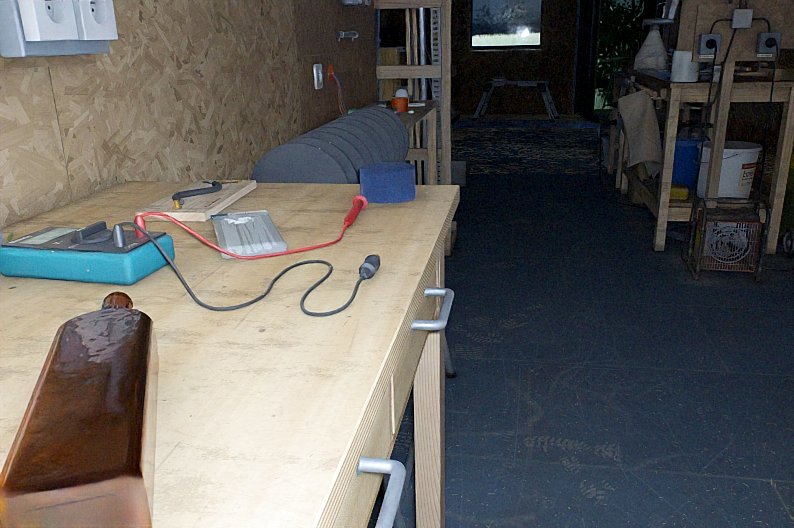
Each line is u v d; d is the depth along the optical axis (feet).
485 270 10.883
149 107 4.213
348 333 1.842
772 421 6.514
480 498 5.531
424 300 2.950
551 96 30.441
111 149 3.836
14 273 2.321
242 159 5.654
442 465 3.974
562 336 8.448
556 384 7.297
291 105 6.813
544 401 6.966
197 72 4.820
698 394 7.029
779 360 7.706
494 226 13.368
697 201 10.487
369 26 10.131
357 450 1.410
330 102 8.200
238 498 1.189
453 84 31.056
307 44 7.253
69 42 3.181
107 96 3.783
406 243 2.632
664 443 6.208
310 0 7.304
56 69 3.361
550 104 28.836
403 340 1.952
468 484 5.707
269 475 1.249
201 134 4.912
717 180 10.894
